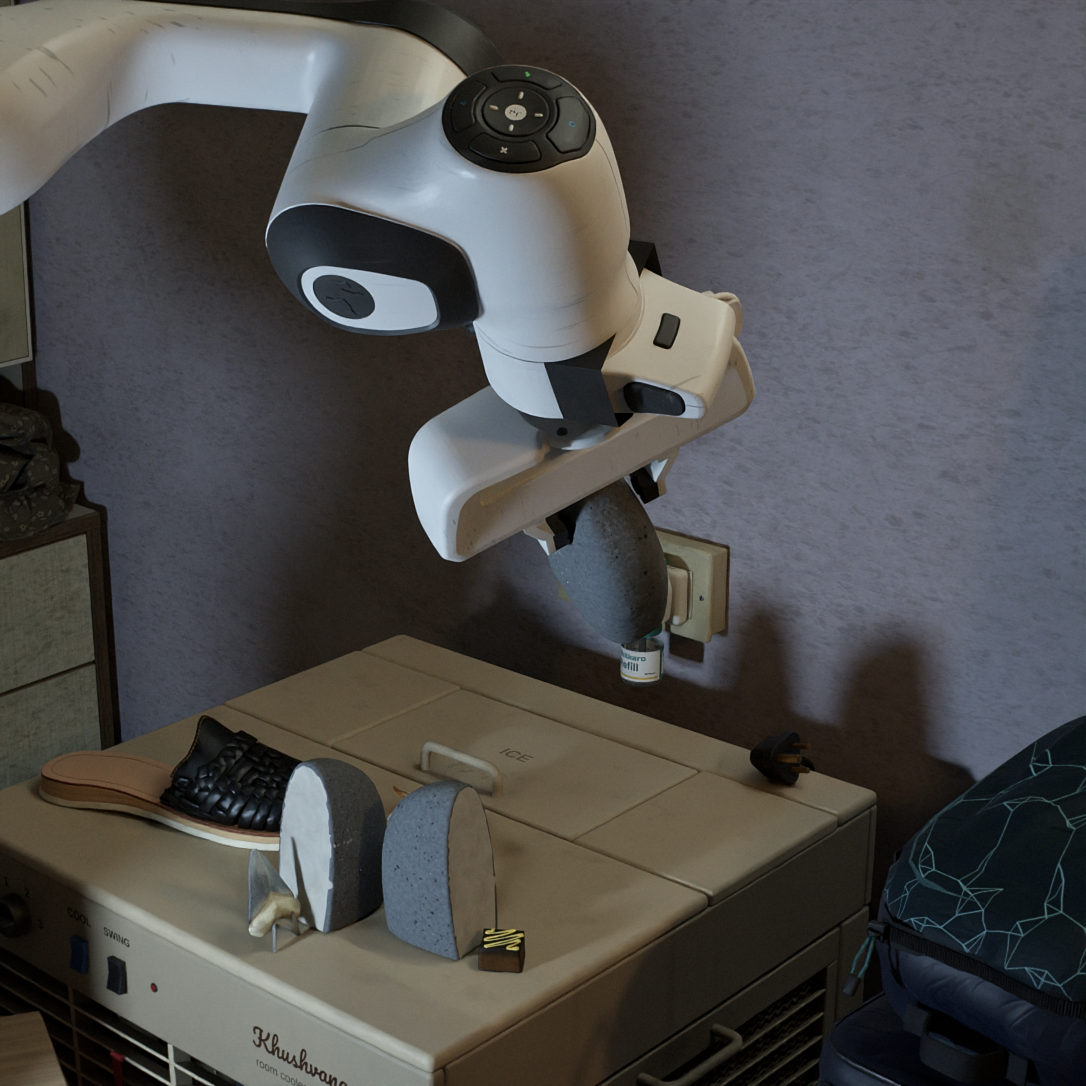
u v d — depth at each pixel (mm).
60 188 2465
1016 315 1693
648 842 1653
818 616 1892
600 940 1507
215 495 2404
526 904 1557
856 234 1774
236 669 2453
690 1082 1547
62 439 2575
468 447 1151
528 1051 1438
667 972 1551
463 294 1046
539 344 1073
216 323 2335
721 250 1869
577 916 1541
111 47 1092
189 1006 1524
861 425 1815
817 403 1840
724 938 1602
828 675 1900
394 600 2249
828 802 1719
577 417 1112
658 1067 1570
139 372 2444
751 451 1898
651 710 2048
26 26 1072
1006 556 1751
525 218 1002
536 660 2133
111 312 2454
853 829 1720
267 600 2387
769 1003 1676
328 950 1491
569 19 1918
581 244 1022
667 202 1895
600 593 1259
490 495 1172
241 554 2398
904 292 1757
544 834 1665
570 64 1929
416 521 2199
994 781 1371
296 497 2314
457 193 1003
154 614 2533
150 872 1597
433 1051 1368
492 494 1172
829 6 1738
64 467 2585
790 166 1801
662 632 2016
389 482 2212
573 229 1013
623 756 1805
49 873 1606
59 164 1108
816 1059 1764
